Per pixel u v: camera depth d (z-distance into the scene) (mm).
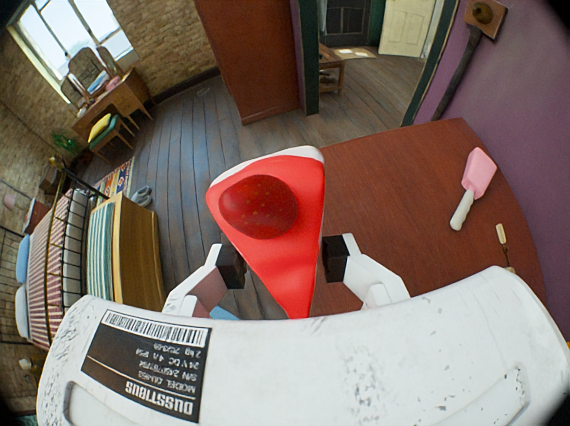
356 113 1615
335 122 1591
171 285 1213
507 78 133
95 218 964
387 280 61
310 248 75
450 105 327
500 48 108
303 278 77
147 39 1336
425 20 1408
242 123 1671
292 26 965
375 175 268
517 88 122
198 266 1248
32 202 1035
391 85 1775
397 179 261
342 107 1663
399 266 216
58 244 761
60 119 1385
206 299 75
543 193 135
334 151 292
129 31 1106
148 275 1105
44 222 913
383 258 223
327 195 265
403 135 292
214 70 2159
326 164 284
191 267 1251
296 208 66
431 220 230
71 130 1671
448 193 241
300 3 704
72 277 752
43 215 1227
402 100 1656
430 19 1387
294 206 64
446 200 237
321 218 77
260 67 1218
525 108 124
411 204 244
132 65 1529
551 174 106
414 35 1725
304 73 1225
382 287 59
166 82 2019
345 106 1666
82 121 1421
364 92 1739
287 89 1483
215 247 90
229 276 83
